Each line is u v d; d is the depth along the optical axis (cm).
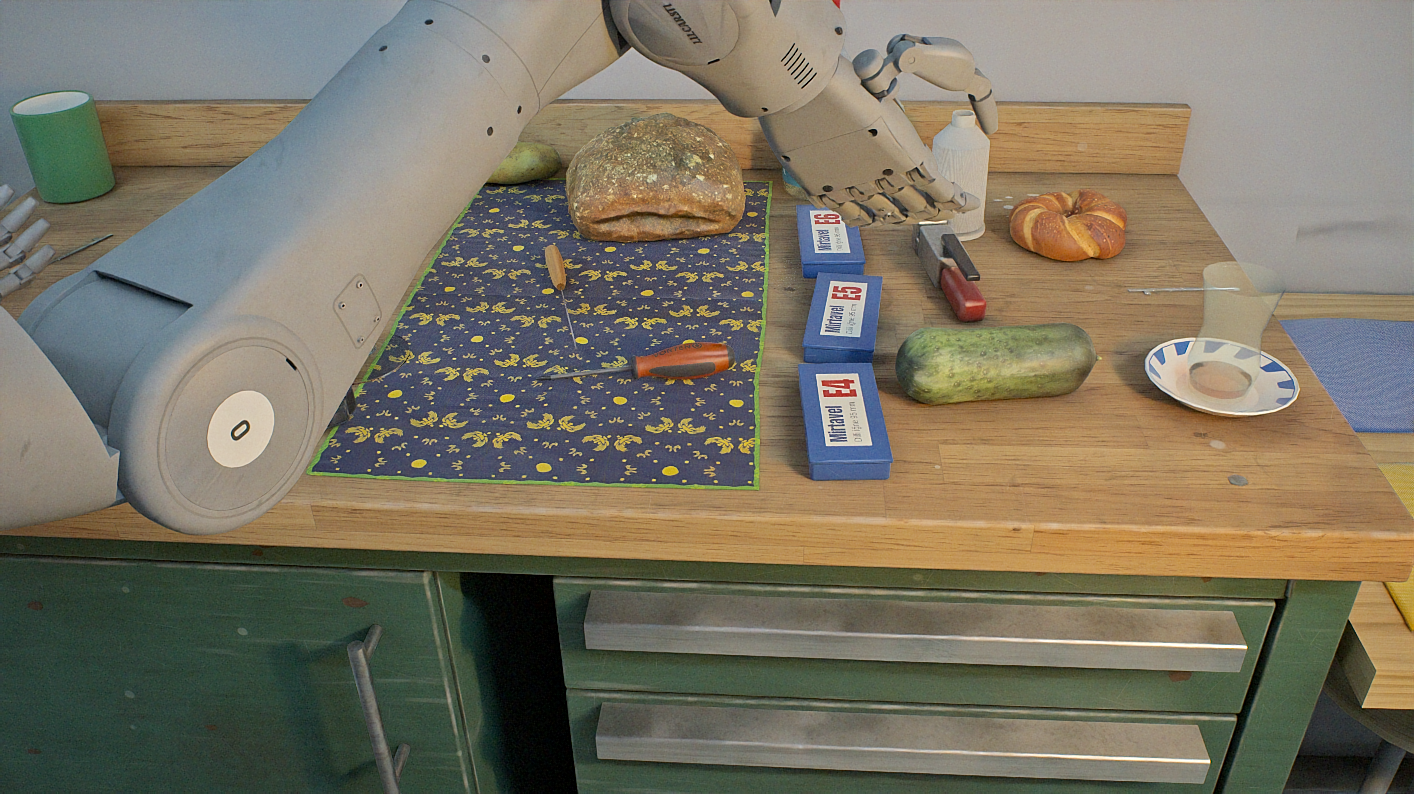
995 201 114.2
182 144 125.5
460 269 103.8
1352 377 107.9
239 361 42.8
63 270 105.7
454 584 89.5
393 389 87.0
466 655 93.3
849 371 84.6
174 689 91.5
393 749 93.3
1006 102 117.7
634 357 85.8
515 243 108.0
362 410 84.7
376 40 51.3
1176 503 73.7
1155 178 118.4
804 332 93.1
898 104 66.3
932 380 80.9
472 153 51.4
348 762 94.6
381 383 87.7
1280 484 75.1
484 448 80.3
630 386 86.7
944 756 84.0
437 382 87.7
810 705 87.0
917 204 71.7
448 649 89.2
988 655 78.4
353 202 46.9
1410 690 78.0
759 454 79.0
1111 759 83.0
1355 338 113.9
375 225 47.7
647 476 77.2
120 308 43.2
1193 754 82.9
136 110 123.8
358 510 75.7
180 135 124.9
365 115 48.6
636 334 93.2
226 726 93.4
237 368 42.8
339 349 47.4
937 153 104.0
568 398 85.3
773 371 88.2
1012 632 78.0
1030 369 81.4
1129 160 118.6
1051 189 116.5
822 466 75.8
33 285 103.3
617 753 86.4
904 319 94.6
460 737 92.6
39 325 43.7
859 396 81.8
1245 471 76.4
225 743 94.6
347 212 46.7
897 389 85.7
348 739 93.1
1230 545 72.0
